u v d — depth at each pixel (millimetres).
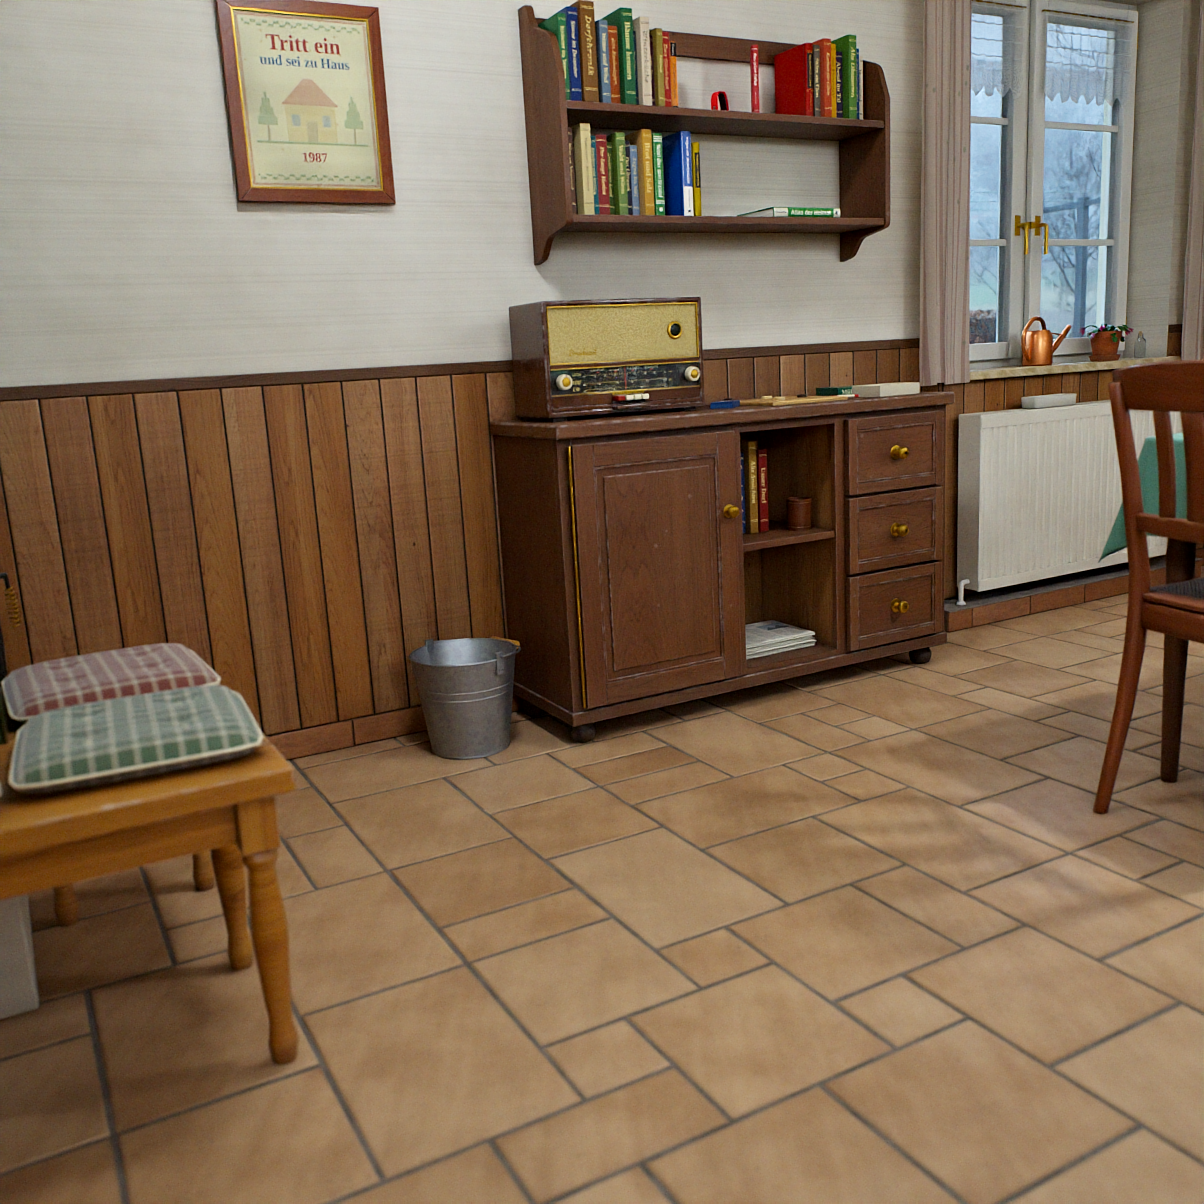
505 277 2979
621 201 2933
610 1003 1717
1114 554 4140
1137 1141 1361
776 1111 1452
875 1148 1375
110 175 2495
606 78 2855
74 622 2599
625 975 1793
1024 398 3874
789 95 3212
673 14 3095
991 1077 1495
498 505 3065
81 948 1978
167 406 2621
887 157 3269
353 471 2857
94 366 2540
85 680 1852
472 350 2966
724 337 3339
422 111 2805
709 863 2171
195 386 2642
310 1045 1656
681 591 2909
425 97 2803
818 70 3165
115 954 1951
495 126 2901
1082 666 3321
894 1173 1332
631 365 2878
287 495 2787
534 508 2856
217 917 2065
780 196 3356
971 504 3798
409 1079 1561
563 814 2446
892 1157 1358
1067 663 3358
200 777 1493
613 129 3062
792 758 2706
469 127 2869
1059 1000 1659
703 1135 1418
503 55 2882
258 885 1549
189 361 2634
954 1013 1642
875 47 3439
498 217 2943
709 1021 1656
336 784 2703
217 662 2768
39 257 2454
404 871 2211
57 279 2477
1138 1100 1434
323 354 2781
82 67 2437
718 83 3196
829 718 2981
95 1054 1664
